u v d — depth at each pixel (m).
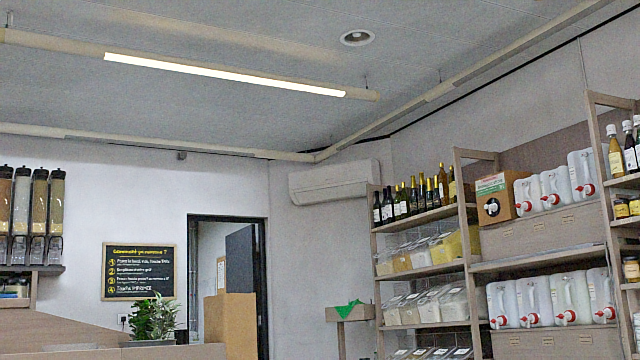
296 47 3.754
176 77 4.081
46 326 1.646
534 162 4.011
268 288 5.746
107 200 5.187
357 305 4.752
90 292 4.955
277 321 5.628
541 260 3.430
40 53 3.653
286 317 5.598
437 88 4.129
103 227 5.121
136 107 4.552
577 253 3.218
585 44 3.778
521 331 3.665
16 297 1.757
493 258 3.907
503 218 3.811
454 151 4.103
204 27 3.457
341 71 4.128
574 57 3.842
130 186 5.307
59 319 1.665
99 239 5.083
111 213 5.178
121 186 5.270
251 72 3.744
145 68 3.925
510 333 3.743
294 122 5.049
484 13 3.473
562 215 3.470
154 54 3.475
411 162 5.210
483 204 3.969
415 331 4.889
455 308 3.978
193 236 8.072
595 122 3.205
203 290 7.726
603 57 3.661
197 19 3.368
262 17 3.385
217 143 5.472
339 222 5.555
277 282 5.705
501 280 4.188
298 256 5.664
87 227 5.060
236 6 3.260
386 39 3.715
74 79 4.027
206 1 3.196
